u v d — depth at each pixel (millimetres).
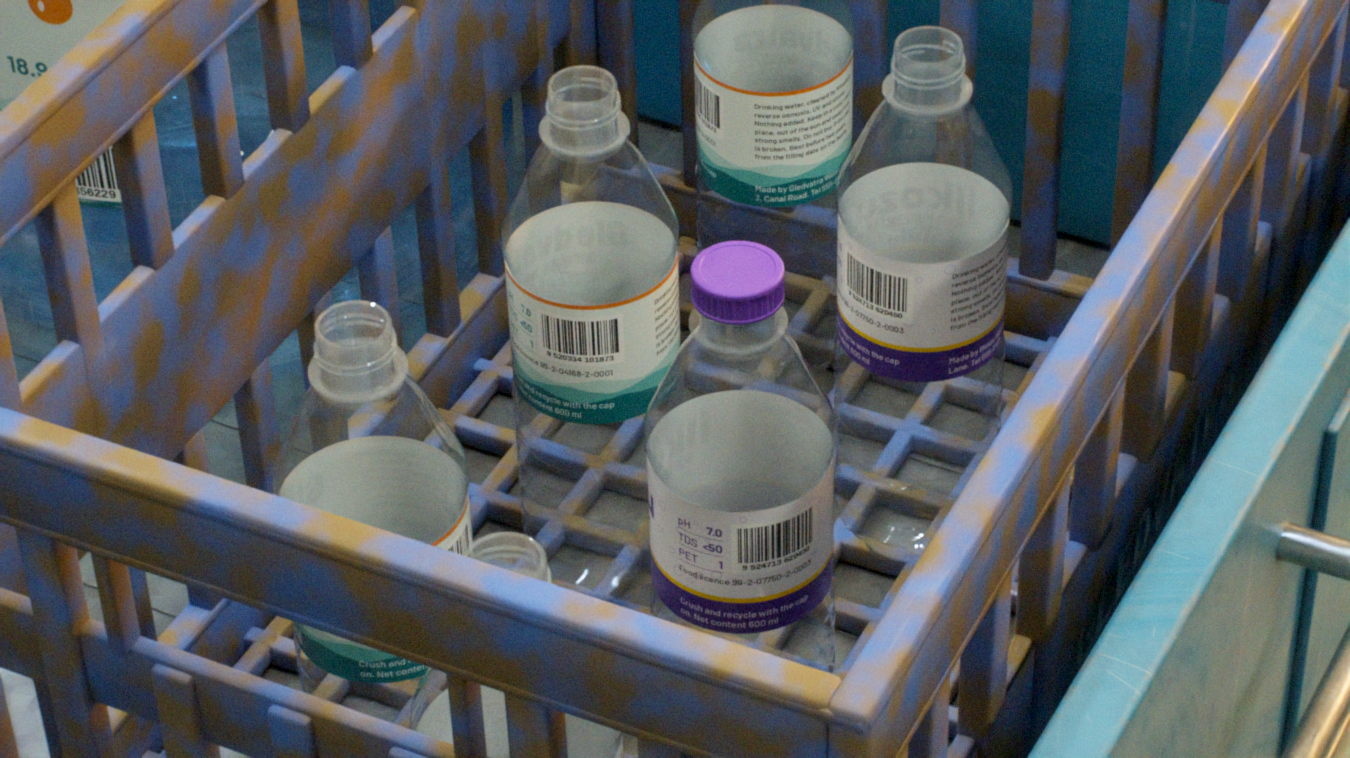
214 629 1203
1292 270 1152
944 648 832
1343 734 1190
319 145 1179
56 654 929
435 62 1247
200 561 869
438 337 1325
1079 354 892
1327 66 1105
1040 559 919
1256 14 1219
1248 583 944
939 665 831
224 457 1330
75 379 1067
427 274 1306
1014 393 1330
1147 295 936
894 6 1400
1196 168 961
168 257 1101
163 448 1133
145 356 1105
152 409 1119
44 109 1006
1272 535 956
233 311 1153
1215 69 1338
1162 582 891
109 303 1080
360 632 855
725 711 806
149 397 1115
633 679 815
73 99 1019
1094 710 852
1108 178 1400
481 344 1356
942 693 845
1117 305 910
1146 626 877
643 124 1514
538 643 824
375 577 838
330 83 1182
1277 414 947
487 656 837
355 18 1178
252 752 919
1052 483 891
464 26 1263
